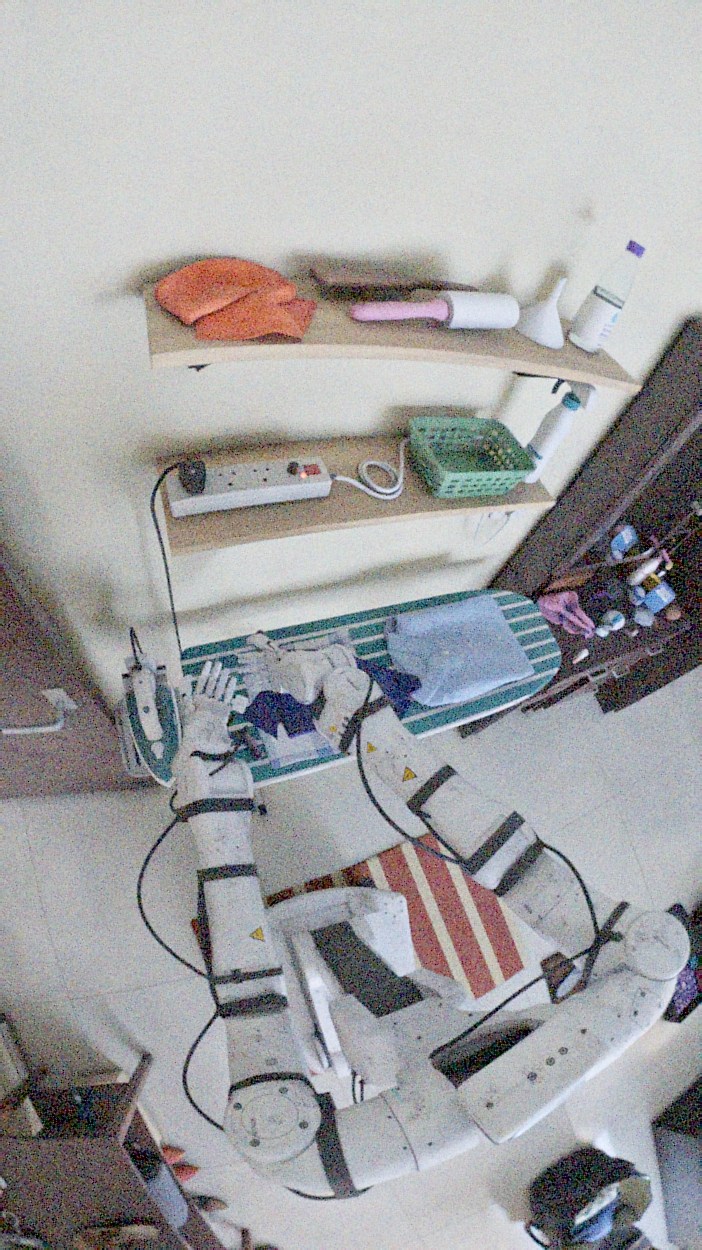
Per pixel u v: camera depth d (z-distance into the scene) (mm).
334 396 711
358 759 564
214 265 432
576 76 239
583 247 519
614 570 1608
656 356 781
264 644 832
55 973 1234
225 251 438
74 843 1485
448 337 483
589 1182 840
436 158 372
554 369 523
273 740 1011
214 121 280
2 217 284
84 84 186
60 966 1253
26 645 600
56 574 845
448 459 829
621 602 1534
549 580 1396
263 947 541
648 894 1775
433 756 637
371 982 765
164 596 1054
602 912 457
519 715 2105
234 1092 328
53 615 954
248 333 393
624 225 476
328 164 363
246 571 1083
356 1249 768
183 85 228
